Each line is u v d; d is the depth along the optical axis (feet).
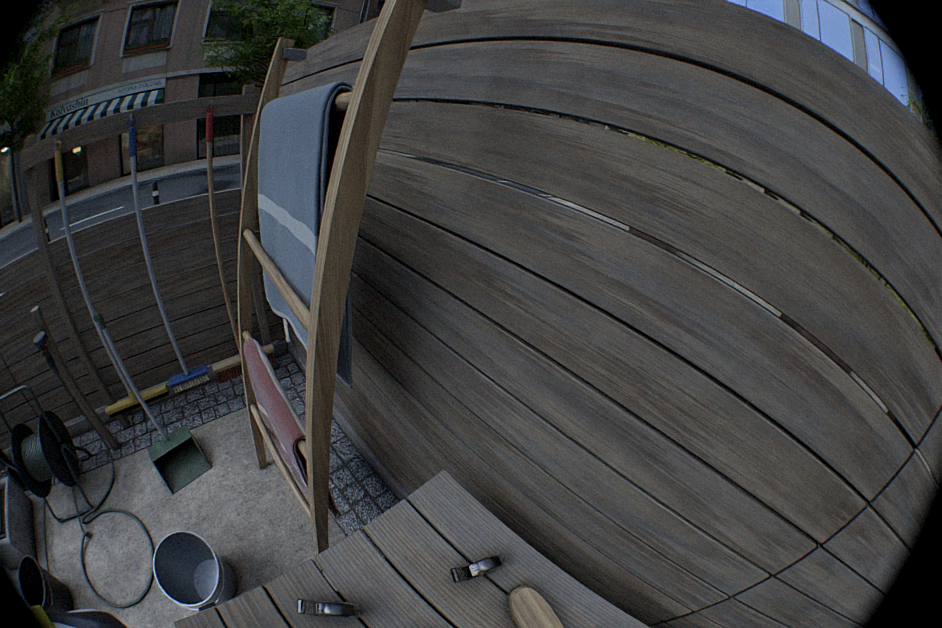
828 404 0.612
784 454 0.793
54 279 1.773
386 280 2.693
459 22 1.386
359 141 1.084
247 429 4.561
